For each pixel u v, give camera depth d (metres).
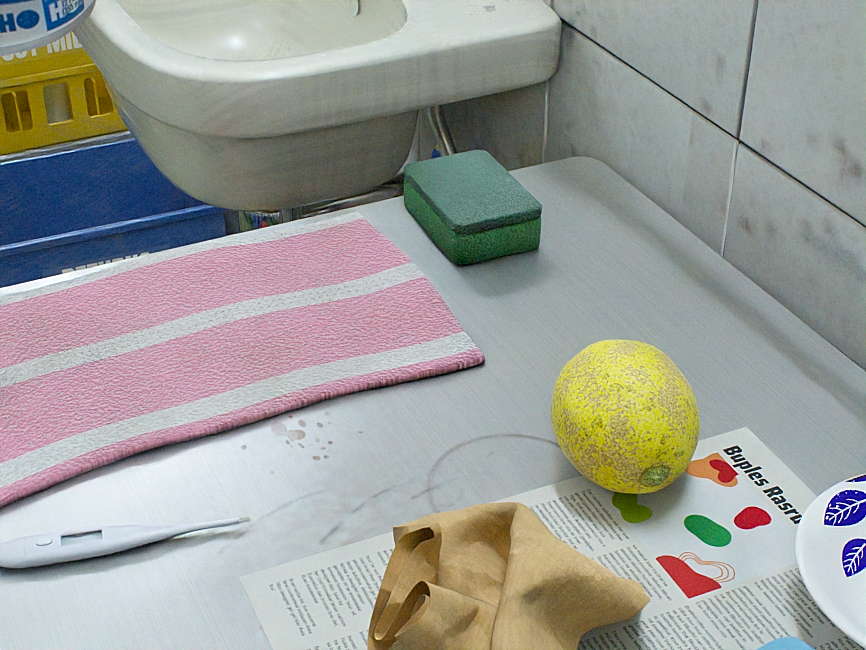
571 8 1.117
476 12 1.126
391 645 0.652
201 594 0.693
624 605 0.636
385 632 0.647
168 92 1.049
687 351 0.862
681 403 0.719
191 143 1.100
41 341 0.866
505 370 0.846
